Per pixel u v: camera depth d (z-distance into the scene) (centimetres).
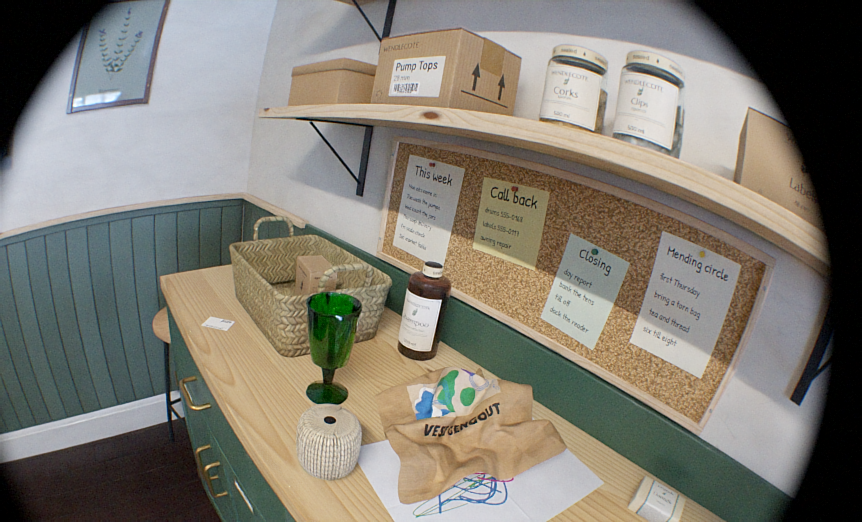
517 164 58.6
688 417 44.3
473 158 65.2
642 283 47.8
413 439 49.3
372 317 72.7
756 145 20.5
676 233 42.3
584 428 57.9
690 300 42.4
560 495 45.3
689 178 24.4
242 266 71.9
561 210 55.3
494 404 52.5
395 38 49.7
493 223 65.2
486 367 71.6
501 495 44.8
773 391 33.5
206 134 122.9
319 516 38.5
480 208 66.5
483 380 57.2
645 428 49.5
